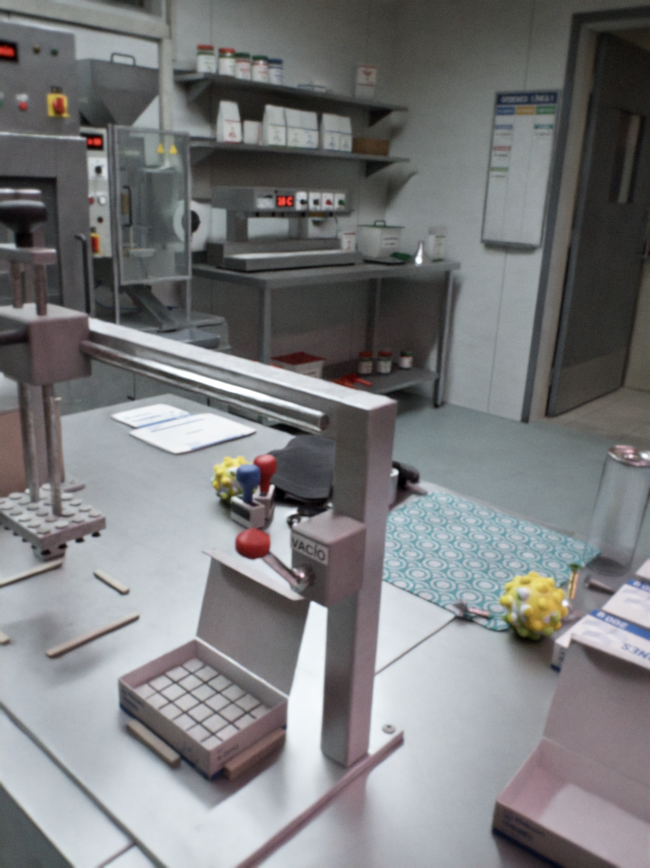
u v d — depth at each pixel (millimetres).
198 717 600
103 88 2807
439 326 4627
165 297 3627
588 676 570
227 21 3492
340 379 4161
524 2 3841
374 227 4270
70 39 2372
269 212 3390
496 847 520
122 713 624
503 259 4240
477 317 4434
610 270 4567
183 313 3354
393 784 572
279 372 558
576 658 577
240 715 605
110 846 507
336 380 4096
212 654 666
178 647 666
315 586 491
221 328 3258
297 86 3913
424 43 4276
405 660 724
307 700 650
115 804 532
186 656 677
